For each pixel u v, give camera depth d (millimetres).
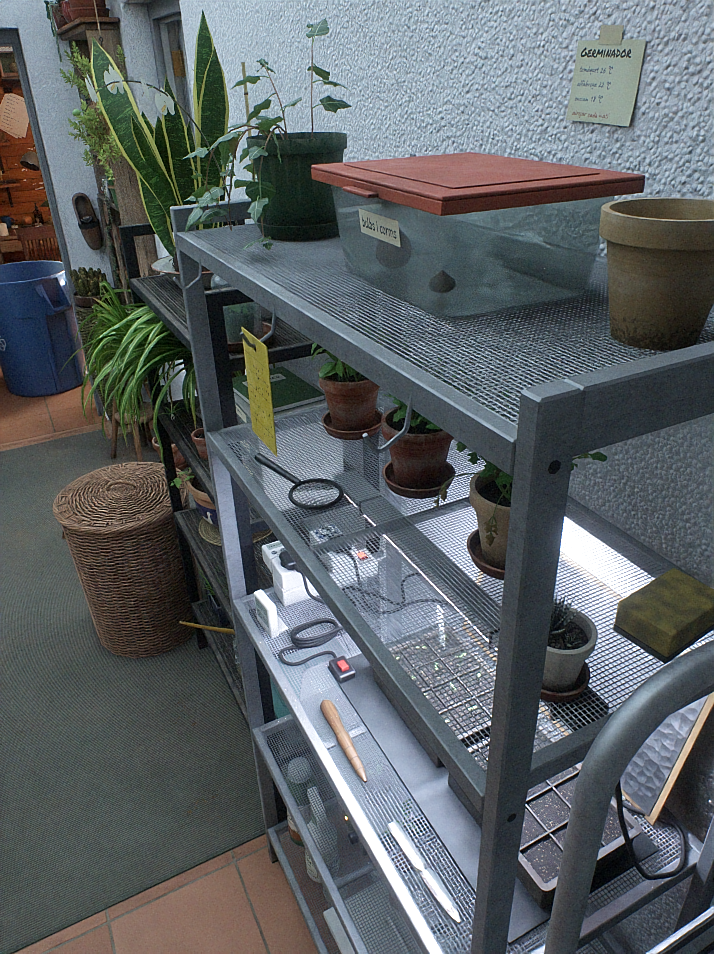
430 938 855
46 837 1949
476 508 826
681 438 852
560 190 593
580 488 1041
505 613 490
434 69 1102
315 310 688
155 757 2169
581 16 830
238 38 1783
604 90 822
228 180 2128
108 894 1806
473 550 894
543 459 420
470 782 613
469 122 1057
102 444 4077
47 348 4594
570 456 430
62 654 2577
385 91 1242
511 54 946
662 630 712
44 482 3706
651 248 511
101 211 3754
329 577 867
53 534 3272
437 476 1023
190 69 2189
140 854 1897
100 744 2219
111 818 1993
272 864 1865
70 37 3239
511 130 982
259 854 1891
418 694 699
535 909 877
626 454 941
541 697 685
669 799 1036
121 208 3164
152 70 2900
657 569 862
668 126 763
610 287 570
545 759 628
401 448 989
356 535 952
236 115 1929
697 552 873
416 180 635
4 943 1711
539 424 407
